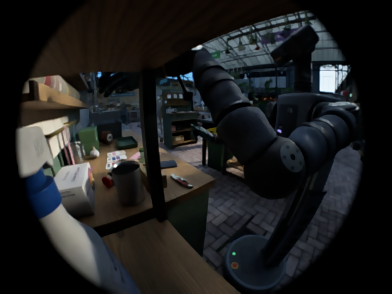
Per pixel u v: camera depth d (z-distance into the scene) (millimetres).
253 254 648
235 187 1820
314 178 375
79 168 326
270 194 122
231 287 130
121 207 317
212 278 149
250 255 646
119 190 311
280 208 1273
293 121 339
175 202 380
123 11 52
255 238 776
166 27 78
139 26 72
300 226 421
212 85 180
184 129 3819
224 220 1236
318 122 150
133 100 12442
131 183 314
